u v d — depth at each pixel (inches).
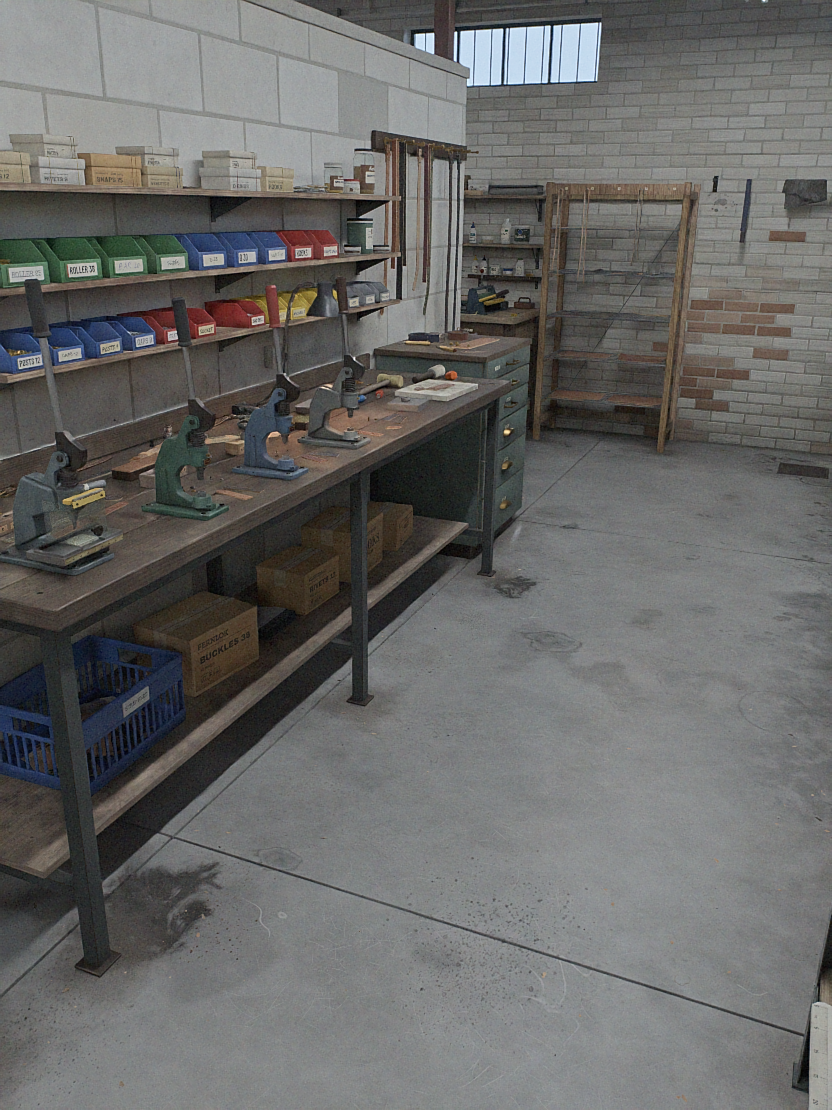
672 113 240.33
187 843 95.23
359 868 91.93
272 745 113.19
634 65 240.30
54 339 93.33
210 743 112.94
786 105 229.91
